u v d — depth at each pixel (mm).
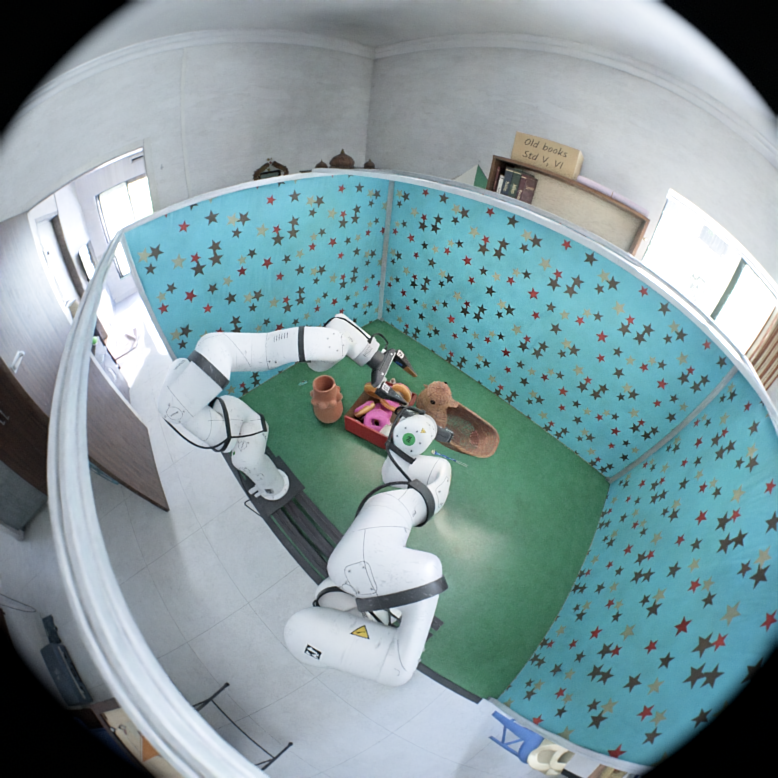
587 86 525
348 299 1392
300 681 777
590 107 614
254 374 1181
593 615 471
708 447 437
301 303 1166
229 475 1599
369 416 1068
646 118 430
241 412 655
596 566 670
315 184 828
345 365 1394
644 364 717
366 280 1406
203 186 1118
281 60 746
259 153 1230
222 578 1123
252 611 1032
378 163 1779
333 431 1124
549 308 924
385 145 1625
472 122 1123
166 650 632
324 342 537
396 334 1611
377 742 508
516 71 700
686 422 623
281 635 969
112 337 2392
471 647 578
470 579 757
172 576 1017
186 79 477
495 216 870
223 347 456
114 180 1687
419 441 495
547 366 1059
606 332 791
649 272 554
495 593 717
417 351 1525
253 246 817
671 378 642
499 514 932
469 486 1010
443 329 1389
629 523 667
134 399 1846
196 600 969
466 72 869
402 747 482
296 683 762
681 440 617
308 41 693
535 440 1184
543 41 421
